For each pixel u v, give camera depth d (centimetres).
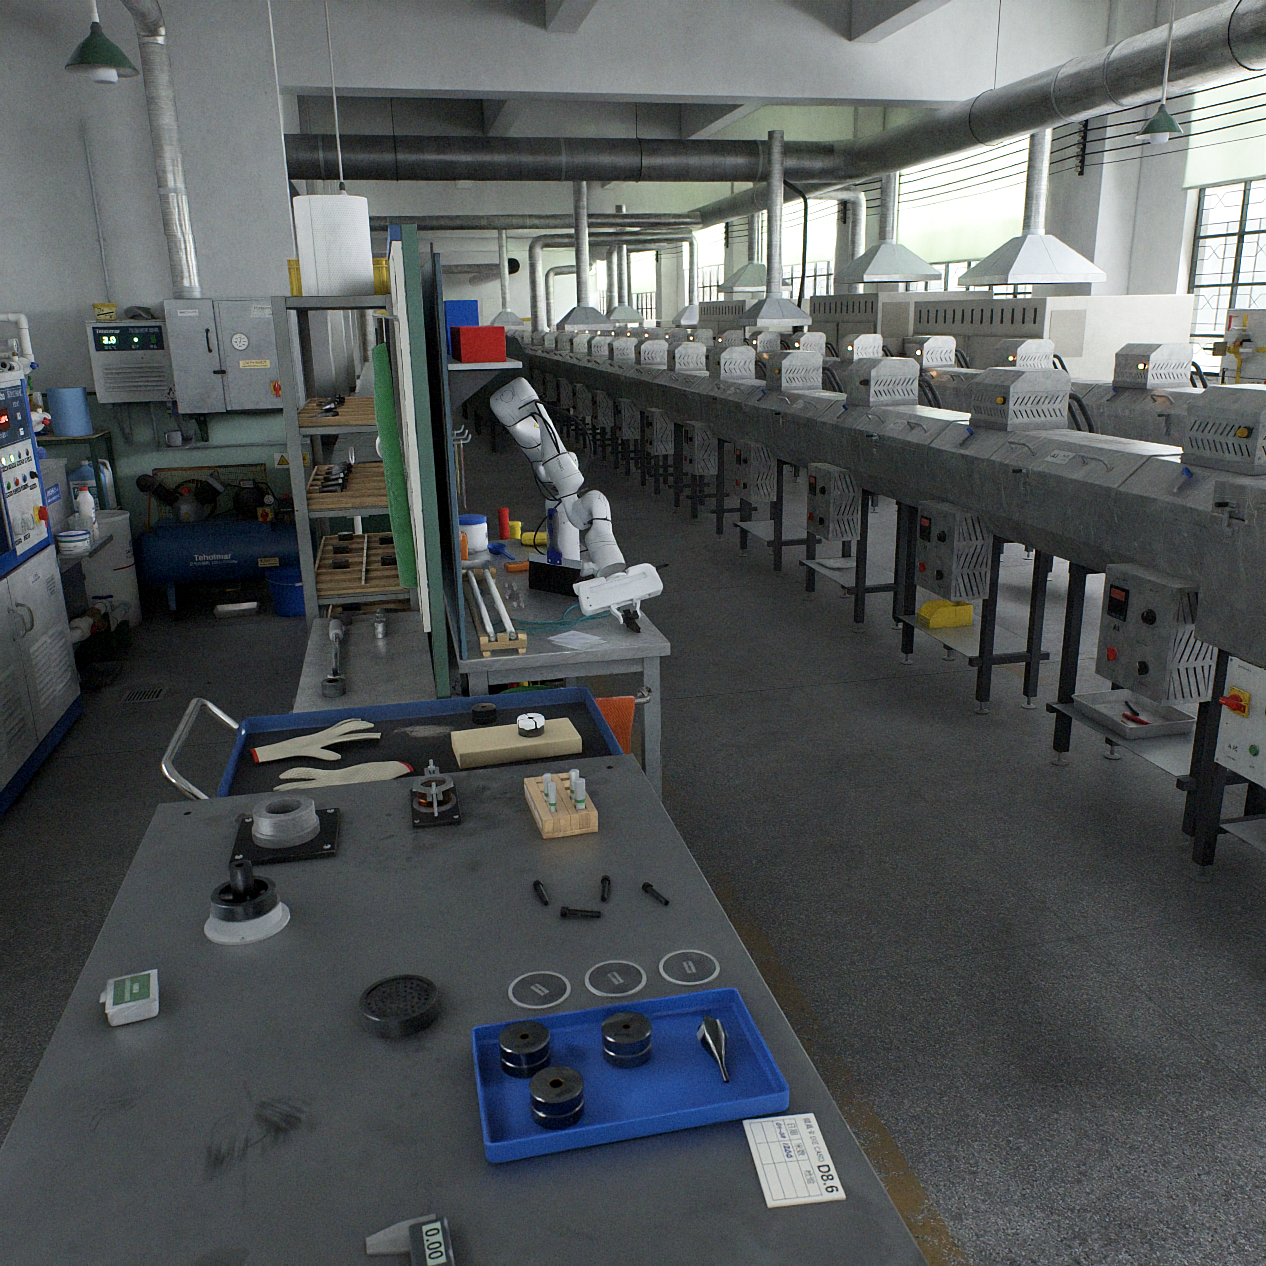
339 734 211.3
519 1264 84.8
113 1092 104.7
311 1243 87.1
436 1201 91.0
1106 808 350.5
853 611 585.0
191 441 612.6
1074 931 282.1
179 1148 97.4
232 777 197.0
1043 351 654.8
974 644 444.9
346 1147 97.1
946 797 360.7
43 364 600.6
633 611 255.5
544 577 290.1
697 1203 90.2
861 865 317.8
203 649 541.1
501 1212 89.7
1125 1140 211.3
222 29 576.1
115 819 357.2
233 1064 108.3
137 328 572.7
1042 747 399.9
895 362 508.0
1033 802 355.8
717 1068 105.8
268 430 635.9
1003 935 280.9
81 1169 95.2
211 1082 105.8
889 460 473.4
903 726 422.7
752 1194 91.0
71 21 560.4
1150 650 305.7
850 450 512.8
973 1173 204.0
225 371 566.9
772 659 507.3
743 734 418.0
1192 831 319.5
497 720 222.1
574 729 207.7
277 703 462.5
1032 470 368.0
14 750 365.9
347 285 287.1
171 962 125.8
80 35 562.9
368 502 296.5
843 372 880.9
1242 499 271.9
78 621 469.7
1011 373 401.4
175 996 119.4
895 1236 86.6
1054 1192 199.2
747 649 523.1
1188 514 297.2
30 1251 86.9
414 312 209.0
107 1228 89.0
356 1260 85.4
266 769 200.2
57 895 310.3
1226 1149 208.5
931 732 416.2
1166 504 305.4
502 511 402.1
